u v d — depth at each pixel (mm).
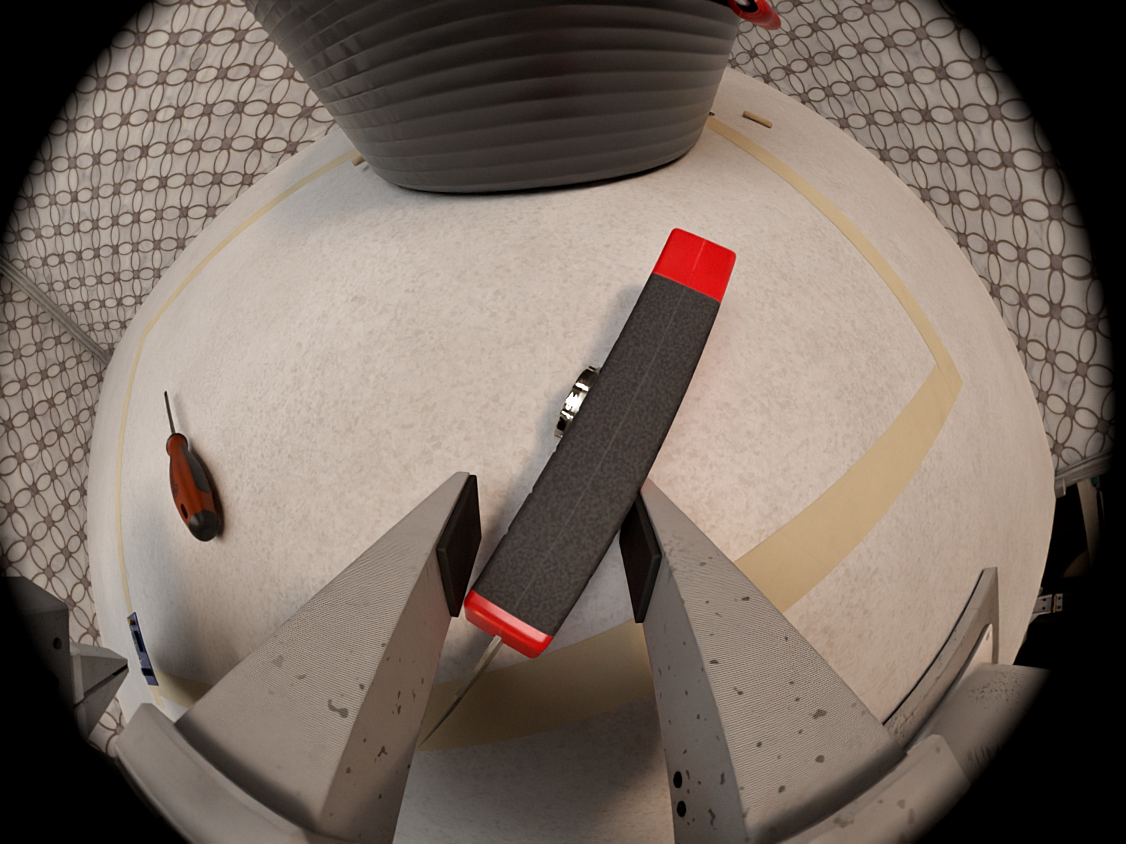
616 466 81
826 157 197
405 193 191
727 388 120
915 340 118
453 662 93
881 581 81
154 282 276
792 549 95
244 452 130
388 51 74
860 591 82
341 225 188
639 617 69
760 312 131
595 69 95
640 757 72
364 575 53
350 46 67
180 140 142
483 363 133
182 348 177
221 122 177
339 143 274
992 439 81
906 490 92
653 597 66
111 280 181
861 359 118
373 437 126
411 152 140
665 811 57
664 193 166
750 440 112
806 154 195
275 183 268
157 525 118
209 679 79
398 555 60
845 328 125
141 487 131
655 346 90
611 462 82
